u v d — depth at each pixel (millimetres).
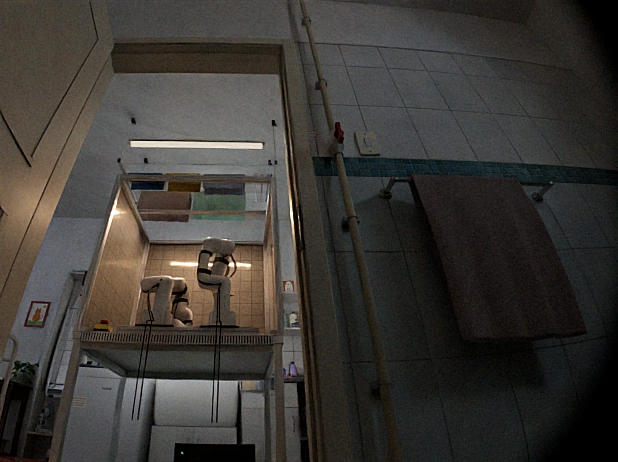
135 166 3233
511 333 729
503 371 770
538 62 1740
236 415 2312
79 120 1350
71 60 1174
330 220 1028
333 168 1157
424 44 1746
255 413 2313
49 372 2811
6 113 825
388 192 1069
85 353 1564
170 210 2407
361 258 901
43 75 996
